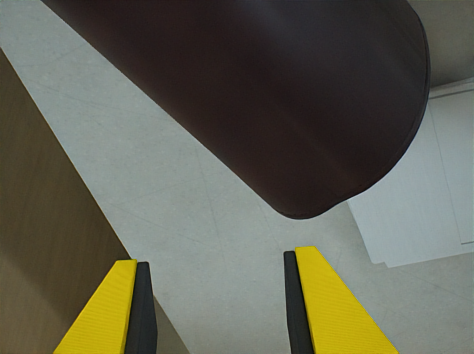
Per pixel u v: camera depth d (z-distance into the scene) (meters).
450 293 0.586
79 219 0.875
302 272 0.137
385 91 0.342
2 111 0.759
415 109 0.355
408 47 0.360
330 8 0.320
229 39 0.302
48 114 0.479
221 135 0.335
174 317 0.619
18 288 0.734
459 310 0.600
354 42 0.329
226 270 0.577
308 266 0.138
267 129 0.331
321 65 0.320
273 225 0.541
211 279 0.584
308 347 0.121
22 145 0.784
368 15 0.339
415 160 0.477
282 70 0.314
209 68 0.311
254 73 0.312
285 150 0.339
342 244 0.552
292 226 0.541
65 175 0.861
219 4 0.294
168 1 0.290
